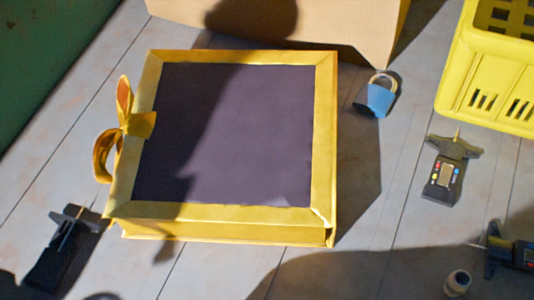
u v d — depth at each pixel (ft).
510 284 1.887
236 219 1.844
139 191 1.932
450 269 1.931
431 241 1.993
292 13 2.331
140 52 2.621
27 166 2.287
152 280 1.973
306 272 1.960
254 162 1.966
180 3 2.560
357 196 2.115
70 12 2.475
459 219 2.034
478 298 1.859
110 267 2.022
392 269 1.945
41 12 2.298
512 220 2.017
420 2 2.681
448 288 1.824
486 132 2.237
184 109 2.123
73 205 2.179
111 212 1.892
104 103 2.460
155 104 2.146
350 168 2.187
